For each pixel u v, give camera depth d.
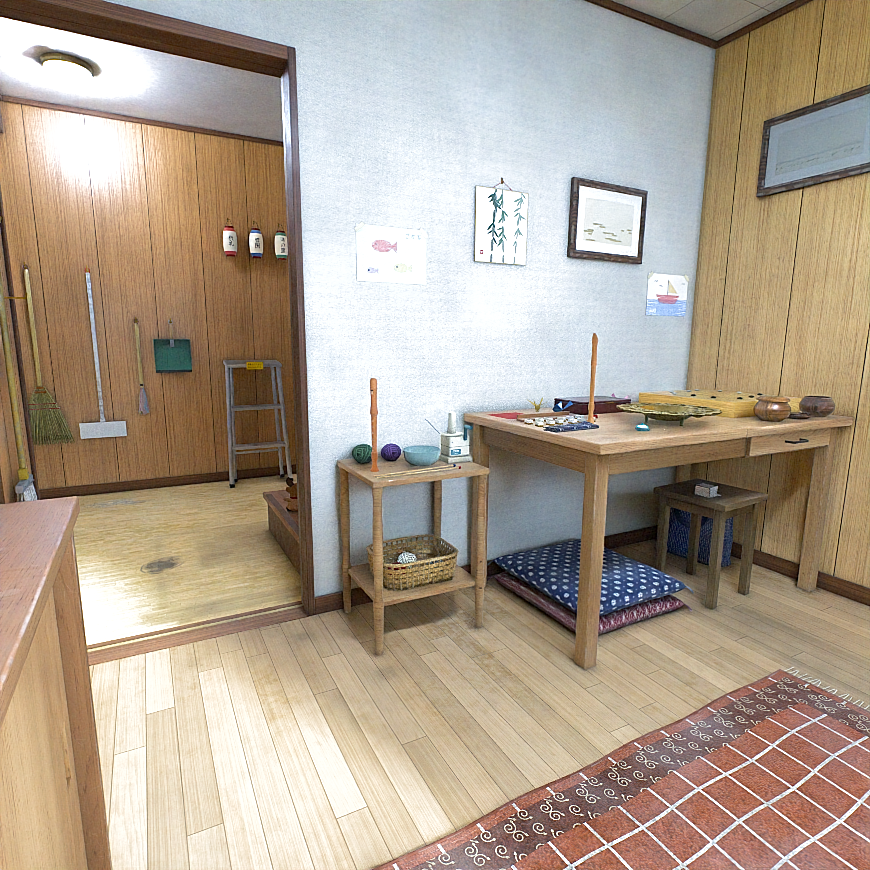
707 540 2.615
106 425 3.721
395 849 1.157
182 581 2.436
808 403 2.219
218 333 3.999
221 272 3.944
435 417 2.260
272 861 1.129
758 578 2.497
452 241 2.168
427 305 2.163
